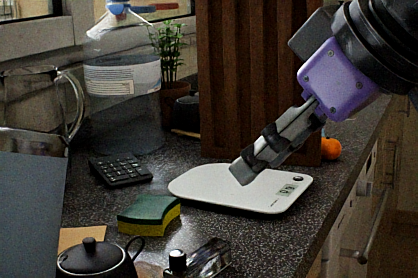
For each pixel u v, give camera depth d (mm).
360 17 311
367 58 308
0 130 406
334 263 1080
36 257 412
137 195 846
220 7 1008
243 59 1021
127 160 1036
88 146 1193
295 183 898
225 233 771
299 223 794
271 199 838
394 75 309
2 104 1008
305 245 728
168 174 1009
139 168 998
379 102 1506
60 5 1189
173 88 1361
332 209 849
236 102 1040
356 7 316
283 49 978
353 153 1090
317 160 1014
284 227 783
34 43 1086
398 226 2722
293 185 889
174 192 878
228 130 1063
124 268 565
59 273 551
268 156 375
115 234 777
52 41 1136
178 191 881
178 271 604
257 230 777
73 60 1241
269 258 698
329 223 838
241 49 1016
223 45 1017
